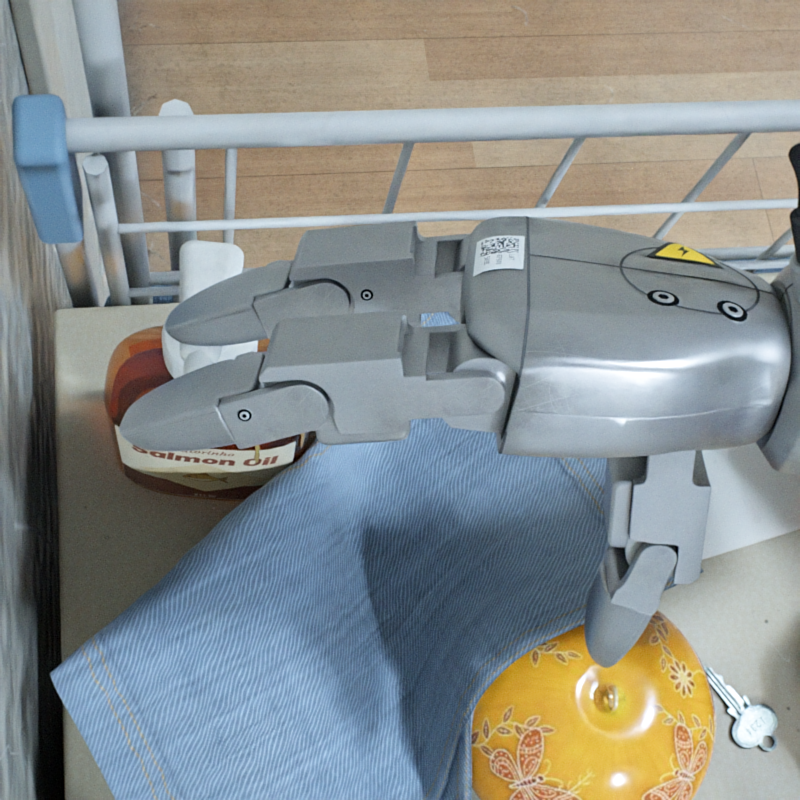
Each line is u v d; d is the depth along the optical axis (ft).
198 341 1.289
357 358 1.063
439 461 1.867
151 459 1.724
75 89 3.697
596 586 1.335
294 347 1.092
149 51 5.290
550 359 1.044
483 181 5.232
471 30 5.513
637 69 5.532
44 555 2.001
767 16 5.723
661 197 5.298
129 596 1.807
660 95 5.494
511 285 1.104
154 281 2.162
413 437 1.891
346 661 1.686
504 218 1.225
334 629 1.695
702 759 1.610
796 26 5.720
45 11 2.171
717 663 1.865
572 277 1.124
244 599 1.632
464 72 5.426
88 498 1.854
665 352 1.059
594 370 1.046
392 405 1.079
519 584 1.675
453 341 1.117
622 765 1.546
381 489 1.863
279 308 1.251
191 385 1.133
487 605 1.676
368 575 1.807
